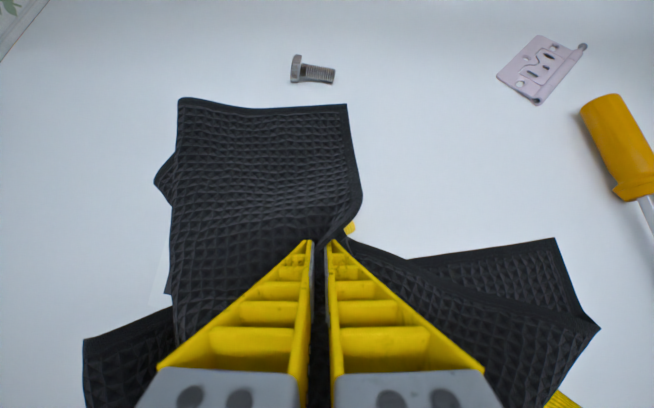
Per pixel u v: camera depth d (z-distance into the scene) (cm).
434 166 15.3
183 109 14.9
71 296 13.8
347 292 7.6
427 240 13.8
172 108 18.0
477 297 11.9
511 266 12.8
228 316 6.2
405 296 11.8
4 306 13.7
